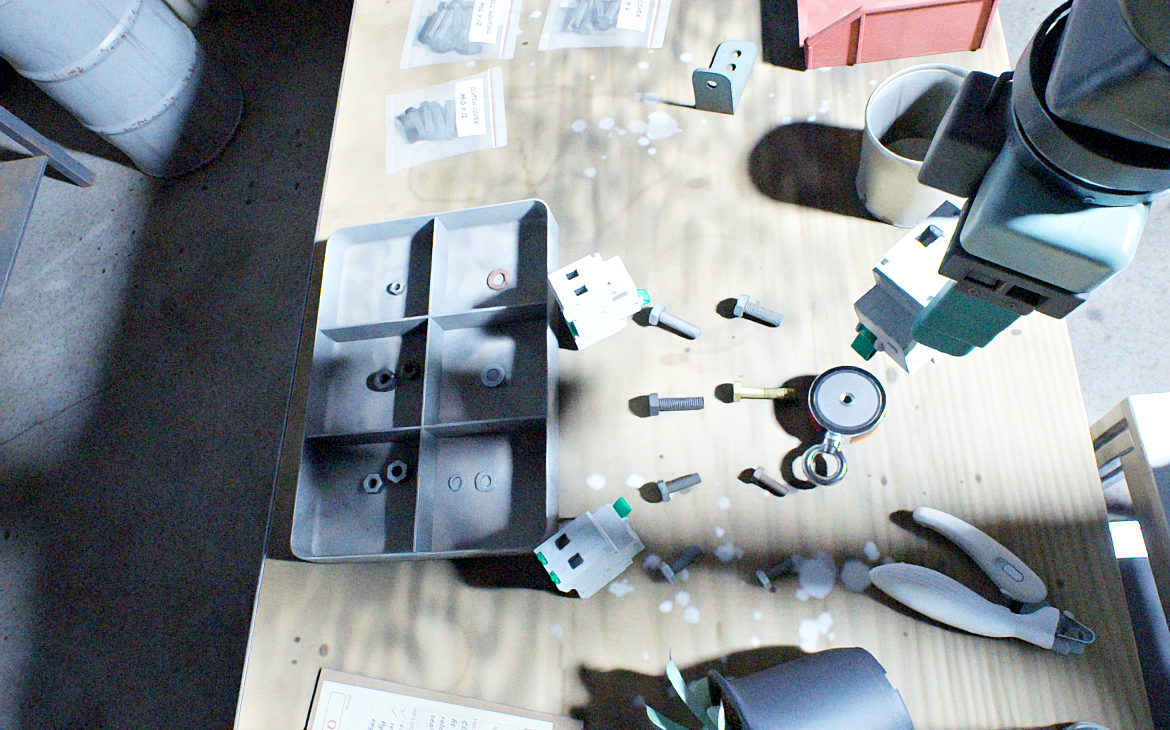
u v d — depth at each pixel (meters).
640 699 0.622
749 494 0.658
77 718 1.672
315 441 0.750
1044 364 0.638
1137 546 1.180
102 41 1.800
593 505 0.688
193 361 1.939
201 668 1.643
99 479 1.881
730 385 0.696
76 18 1.732
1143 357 1.412
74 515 1.861
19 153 2.391
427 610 0.690
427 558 0.693
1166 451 0.628
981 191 0.284
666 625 0.637
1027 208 0.263
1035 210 0.263
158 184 2.194
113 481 1.869
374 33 0.967
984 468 0.621
